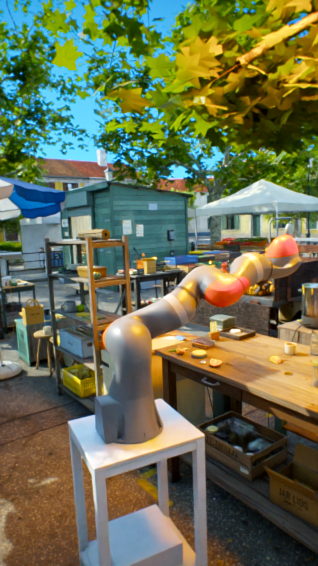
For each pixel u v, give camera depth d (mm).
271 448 2161
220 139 3115
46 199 3973
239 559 1865
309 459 1996
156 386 2540
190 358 2181
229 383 1877
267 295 4193
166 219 10699
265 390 1718
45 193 3976
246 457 2083
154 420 1501
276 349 2269
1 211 5116
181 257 7109
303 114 2735
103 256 10305
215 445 2278
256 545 1942
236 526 2070
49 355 4394
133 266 10214
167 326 1523
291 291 4060
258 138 3037
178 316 1508
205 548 1559
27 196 3754
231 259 7781
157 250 10614
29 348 4676
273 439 2324
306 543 1674
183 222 11047
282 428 2650
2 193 3574
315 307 2415
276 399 1657
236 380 1844
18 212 5202
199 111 2628
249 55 2251
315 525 1761
